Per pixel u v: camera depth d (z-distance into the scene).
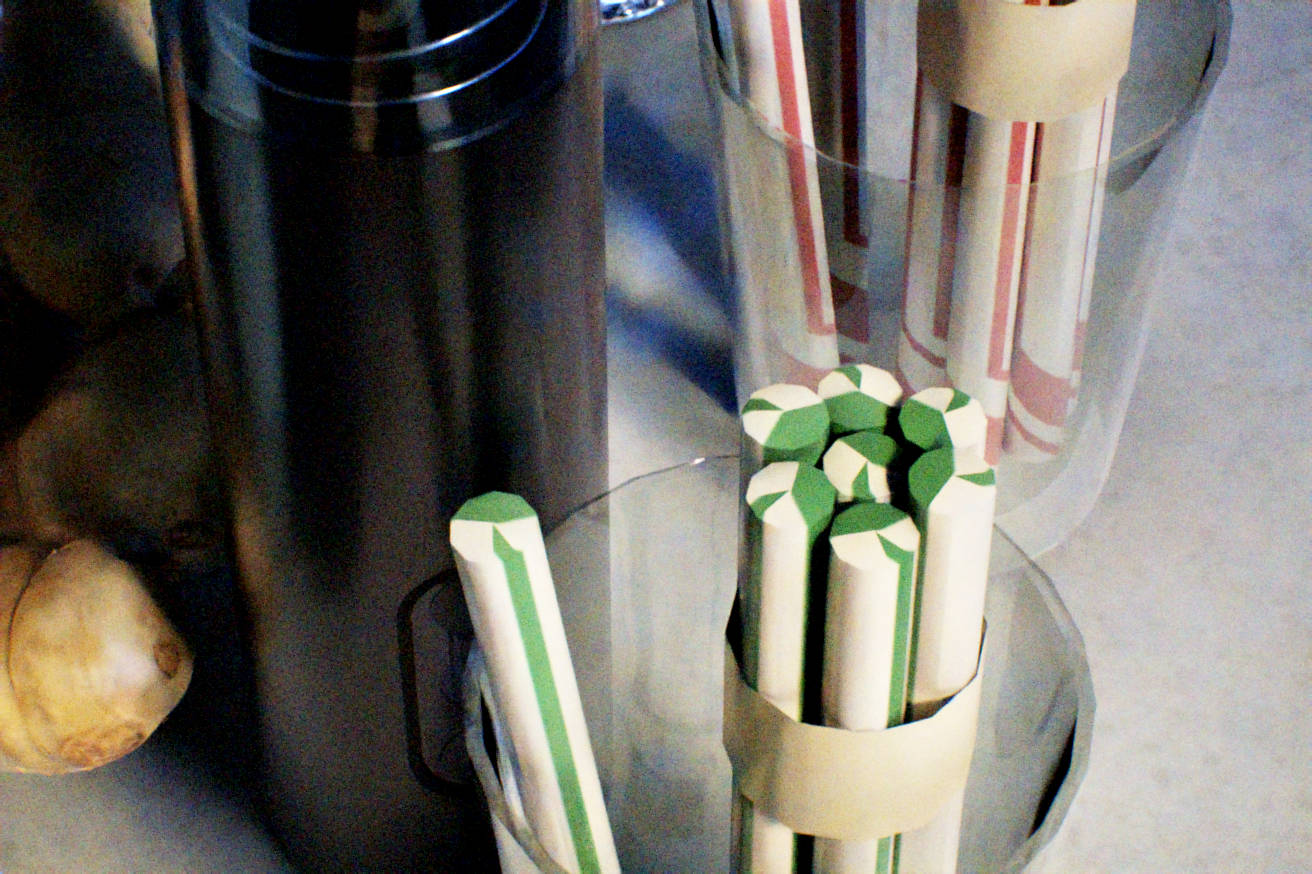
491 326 0.469
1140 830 0.579
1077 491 0.623
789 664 0.445
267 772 0.562
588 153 0.466
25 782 0.585
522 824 0.554
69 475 0.557
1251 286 0.653
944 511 0.425
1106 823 0.579
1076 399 0.617
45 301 0.564
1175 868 0.574
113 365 0.552
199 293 0.482
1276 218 0.664
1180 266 0.656
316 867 0.566
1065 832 0.578
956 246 0.575
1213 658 0.600
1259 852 0.576
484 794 0.543
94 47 0.569
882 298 0.651
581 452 0.504
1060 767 0.586
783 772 0.458
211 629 0.604
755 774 0.463
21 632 0.544
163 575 0.554
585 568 0.524
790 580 0.433
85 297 0.559
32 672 0.543
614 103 0.683
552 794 0.466
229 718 0.593
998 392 0.595
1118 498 0.622
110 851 0.576
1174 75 0.687
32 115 0.561
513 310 0.469
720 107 0.682
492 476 0.491
